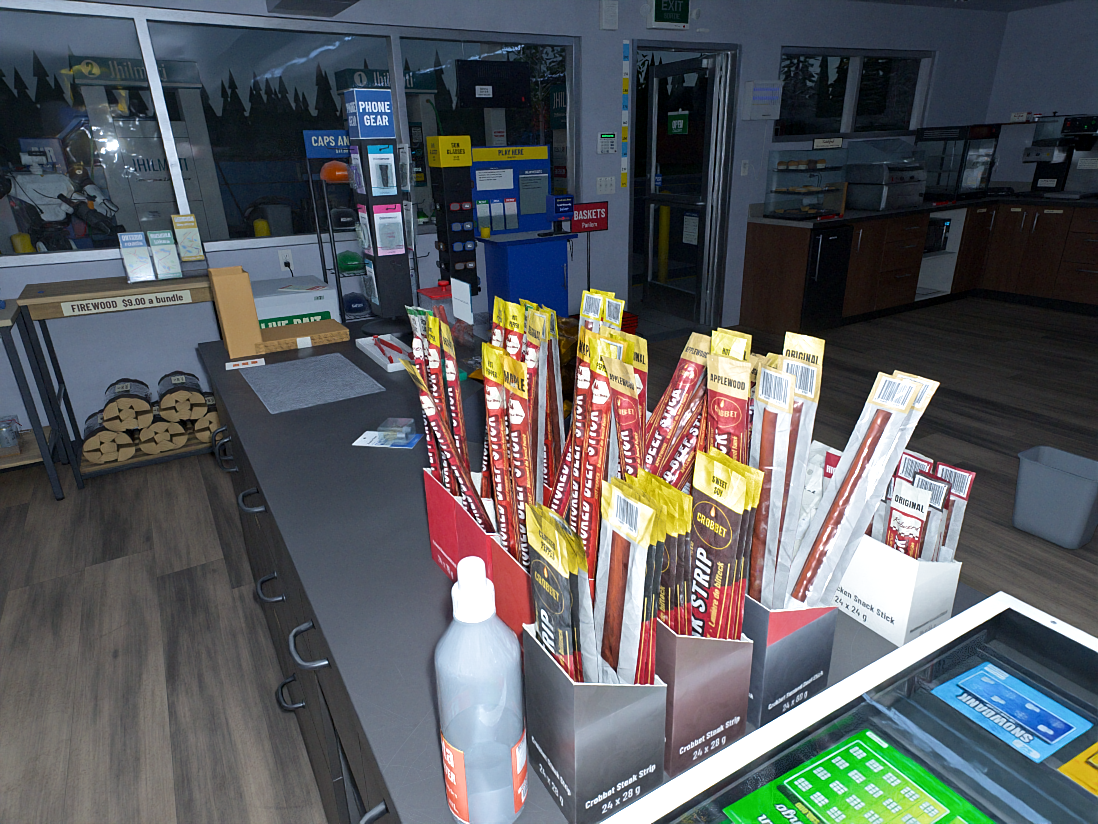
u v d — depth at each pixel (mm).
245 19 3517
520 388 648
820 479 970
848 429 3777
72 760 1877
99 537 2930
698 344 848
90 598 2537
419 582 962
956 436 3658
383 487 1232
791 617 682
